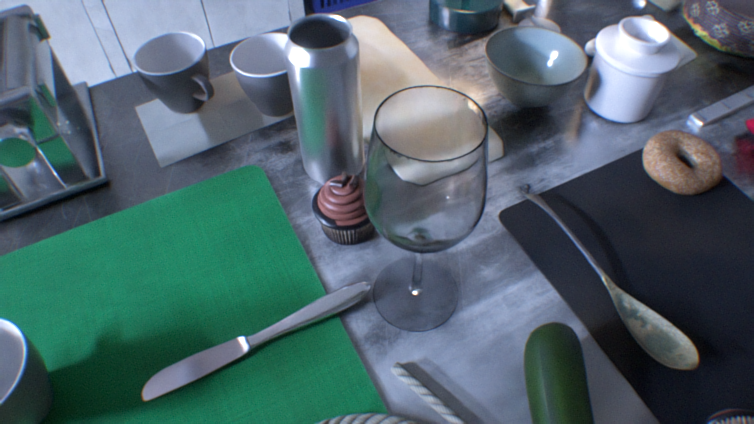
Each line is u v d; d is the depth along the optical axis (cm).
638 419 39.2
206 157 58.0
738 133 59.5
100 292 46.9
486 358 42.8
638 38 57.4
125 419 39.6
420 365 42.6
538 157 57.2
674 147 54.4
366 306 46.1
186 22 189.8
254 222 51.7
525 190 53.2
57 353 43.1
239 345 43.0
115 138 60.4
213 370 41.7
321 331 44.3
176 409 40.1
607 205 52.4
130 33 182.6
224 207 53.0
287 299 46.3
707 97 63.8
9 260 49.2
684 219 51.1
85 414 39.8
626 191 53.5
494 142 58.3
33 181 54.5
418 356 43.1
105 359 42.8
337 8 221.0
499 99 63.5
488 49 60.6
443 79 66.1
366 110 62.1
